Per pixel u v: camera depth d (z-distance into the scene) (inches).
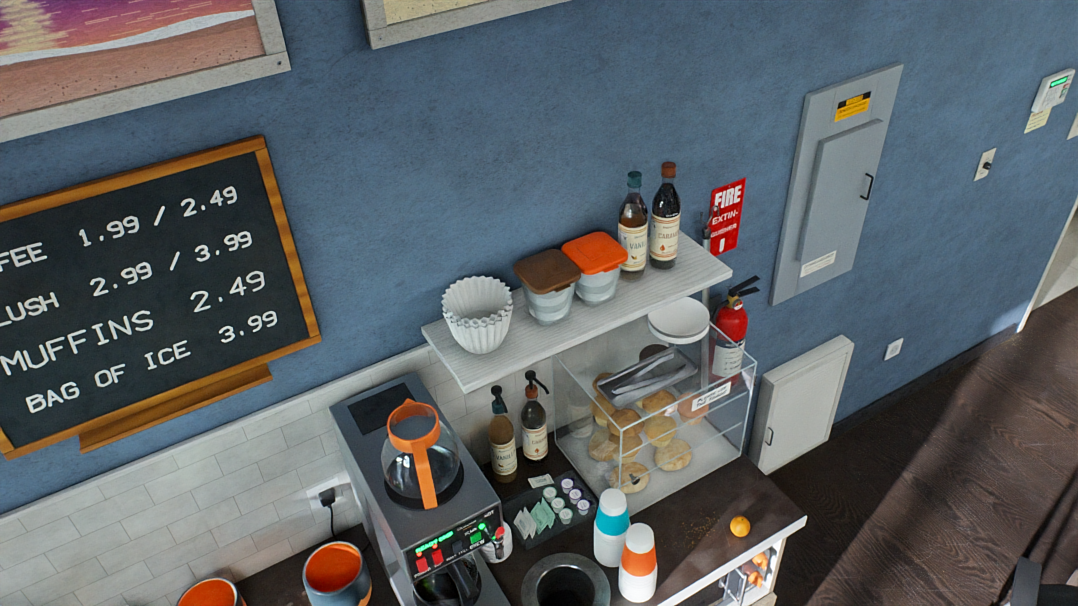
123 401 62.16
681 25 71.44
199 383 64.63
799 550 118.94
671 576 77.94
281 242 61.81
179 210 56.36
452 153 66.28
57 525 65.26
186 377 63.90
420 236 69.13
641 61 71.30
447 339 72.91
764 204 91.57
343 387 73.07
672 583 77.35
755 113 82.61
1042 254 139.81
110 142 52.30
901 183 104.10
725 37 74.89
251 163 57.22
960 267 126.04
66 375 58.62
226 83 52.89
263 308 64.14
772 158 87.90
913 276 119.57
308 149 59.60
